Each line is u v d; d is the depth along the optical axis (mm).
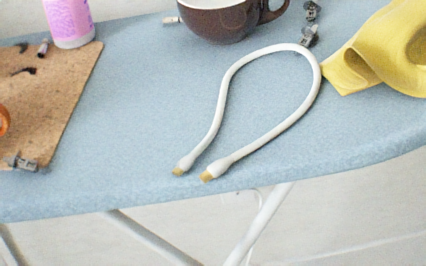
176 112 622
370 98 609
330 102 611
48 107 645
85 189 536
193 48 723
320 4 782
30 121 626
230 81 659
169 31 763
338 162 550
